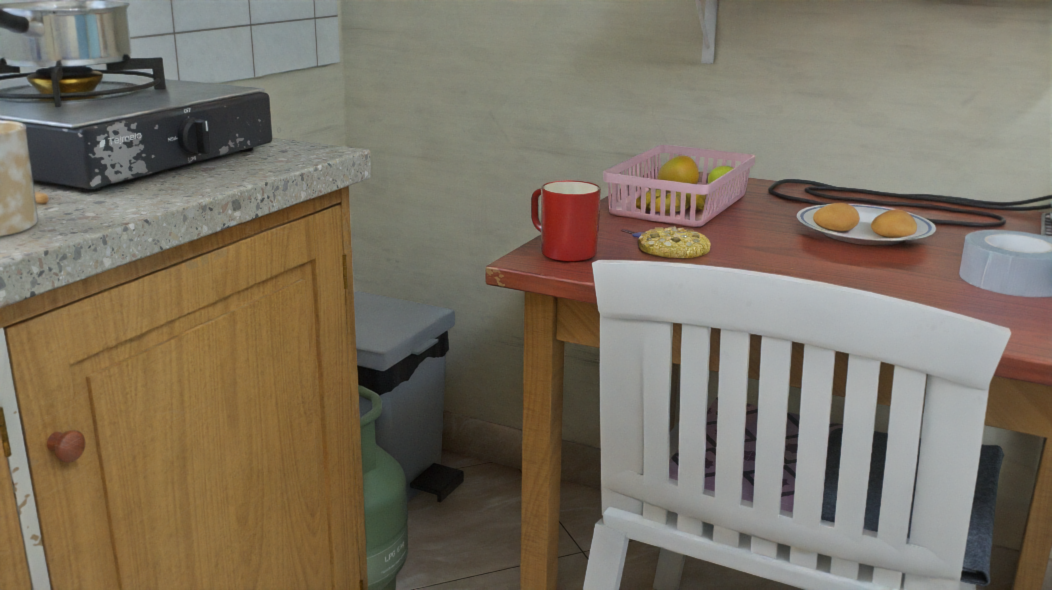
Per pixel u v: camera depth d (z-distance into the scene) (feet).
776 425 3.799
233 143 4.070
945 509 3.682
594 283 4.188
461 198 7.137
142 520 3.602
